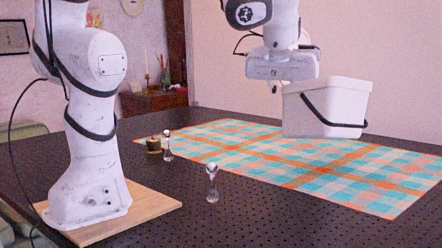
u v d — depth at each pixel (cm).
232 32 177.3
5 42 230.3
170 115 192.3
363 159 119.7
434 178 103.2
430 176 104.7
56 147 144.5
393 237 75.7
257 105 183.1
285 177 107.6
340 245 73.6
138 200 93.5
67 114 75.8
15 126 220.0
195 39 196.2
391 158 119.7
